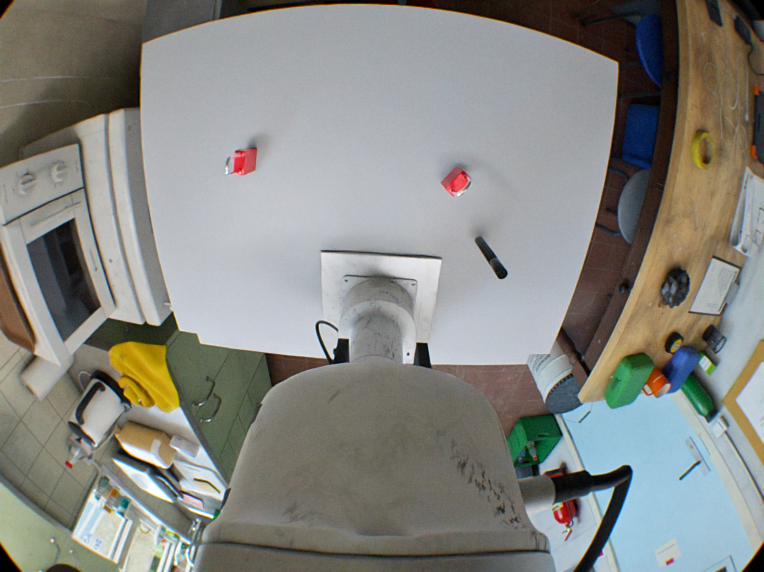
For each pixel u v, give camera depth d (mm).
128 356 638
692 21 306
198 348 934
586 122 403
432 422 64
